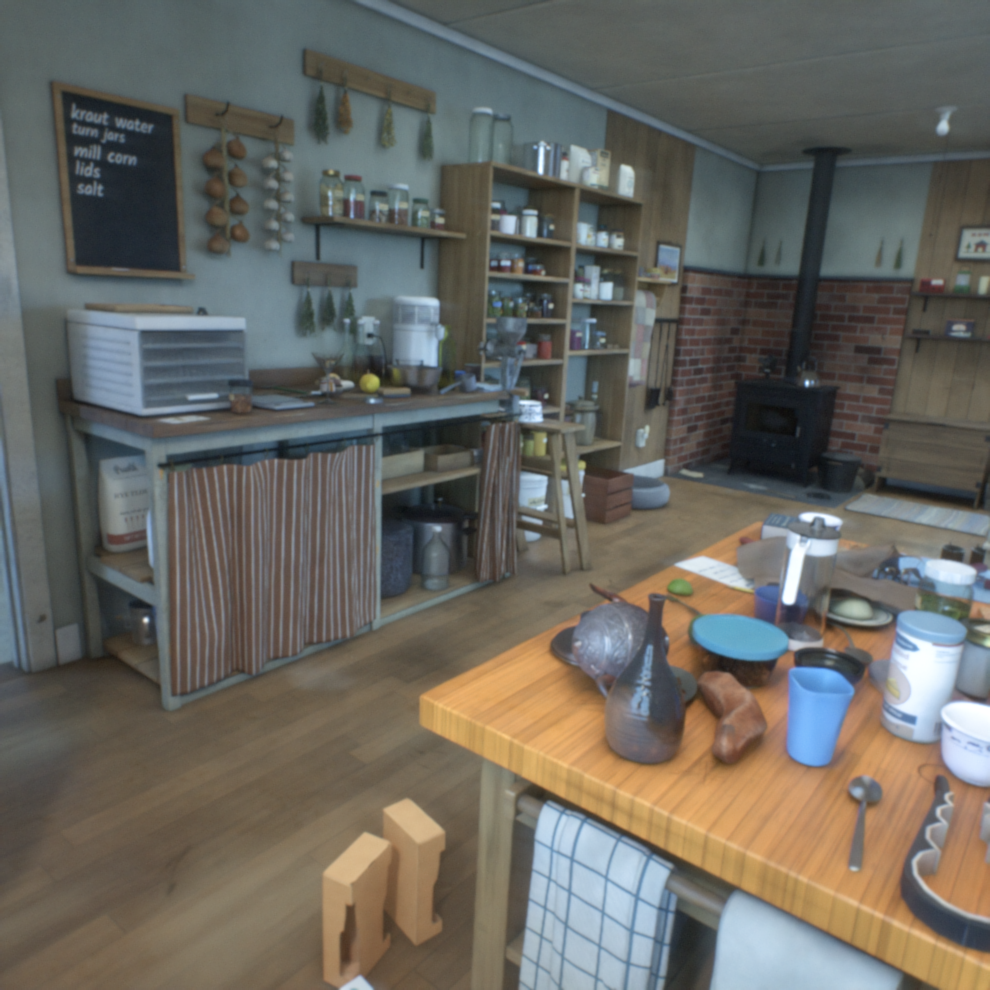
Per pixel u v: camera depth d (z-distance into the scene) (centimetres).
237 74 276.2
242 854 181.8
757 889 76.3
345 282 329.0
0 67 221.0
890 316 591.1
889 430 570.1
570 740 94.2
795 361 601.8
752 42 345.6
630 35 344.4
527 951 100.7
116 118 247.0
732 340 651.3
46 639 260.7
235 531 244.3
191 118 264.5
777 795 85.4
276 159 287.8
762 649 106.4
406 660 281.7
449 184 359.8
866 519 506.7
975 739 86.5
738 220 627.8
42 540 253.5
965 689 109.6
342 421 272.8
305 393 292.1
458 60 357.3
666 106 464.7
